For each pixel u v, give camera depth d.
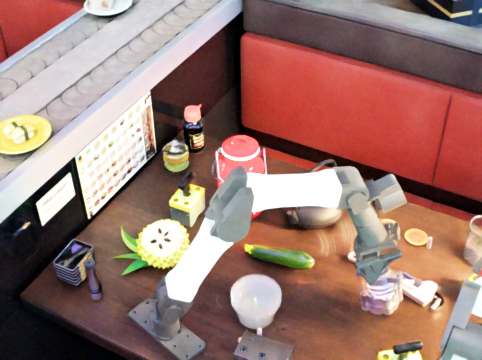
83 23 2.080
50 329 1.860
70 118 1.696
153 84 1.915
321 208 1.781
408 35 2.018
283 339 1.560
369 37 2.083
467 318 1.068
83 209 1.830
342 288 1.675
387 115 2.176
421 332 1.567
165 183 1.979
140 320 1.591
